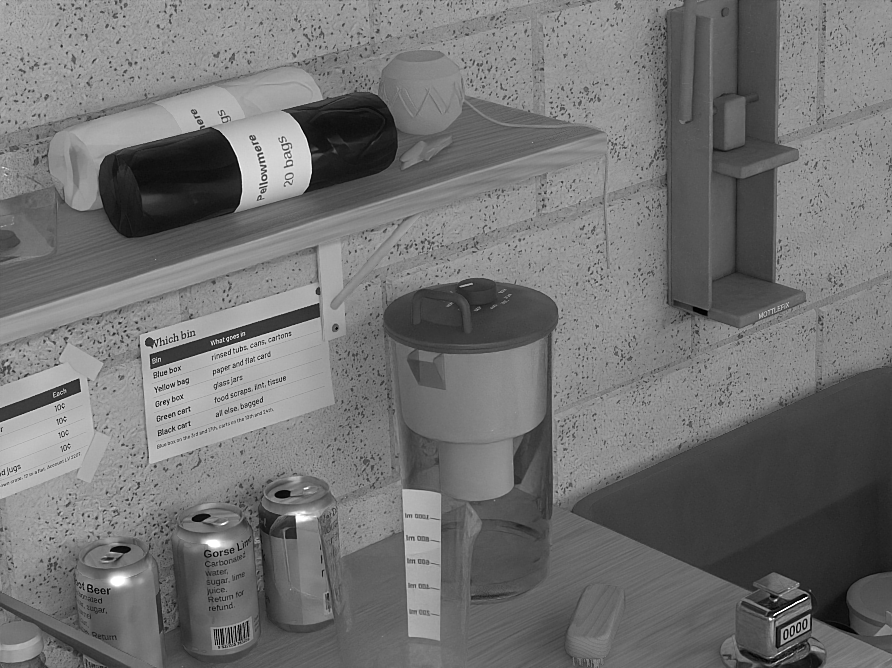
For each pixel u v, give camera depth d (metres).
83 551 1.711
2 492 1.680
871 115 2.314
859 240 2.352
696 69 2.041
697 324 2.207
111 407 1.737
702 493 2.199
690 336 2.199
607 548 1.940
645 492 2.142
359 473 1.939
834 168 2.290
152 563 1.705
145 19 1.665
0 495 1.680
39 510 1.716
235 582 1.747
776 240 2.255
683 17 2.019
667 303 2.162
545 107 1.979
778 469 2.273
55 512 1.726
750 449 2.237
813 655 1.736
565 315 2.067
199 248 1.495
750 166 2.051
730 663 1.736
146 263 1.470
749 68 2.118
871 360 2.421
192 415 1.791
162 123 1.590
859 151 2.311
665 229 2.132
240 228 1.531
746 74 2.123
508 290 1.839
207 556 1.732
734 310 2.108
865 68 2.283
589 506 2.087
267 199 1.559
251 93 1.648
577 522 1.990
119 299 1.443
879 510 2.402
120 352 1.729
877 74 2.299
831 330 2.357
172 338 1.757
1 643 1.393
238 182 1.529
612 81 2.029
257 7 1.733
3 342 1.391
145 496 1.783
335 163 1.579
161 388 1.763
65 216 1.572
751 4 2.094
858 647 1.761
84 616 1.700
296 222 1.538
